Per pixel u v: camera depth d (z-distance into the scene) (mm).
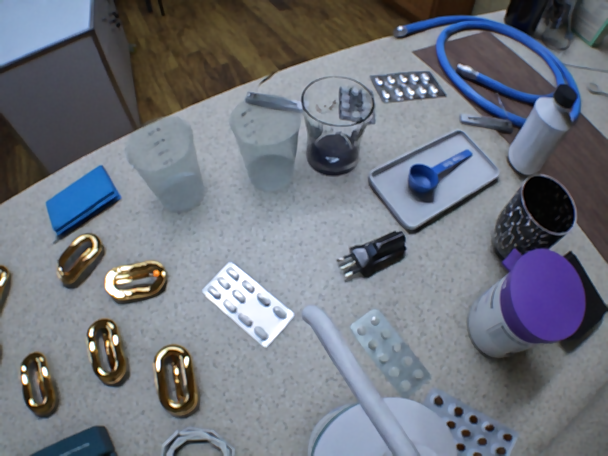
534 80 573
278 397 337
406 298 386
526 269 285
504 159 480
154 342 361
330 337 149
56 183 460
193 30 2140
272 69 1923
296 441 316
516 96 533
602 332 354
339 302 385
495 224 394
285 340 365
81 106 1284
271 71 1915
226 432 319
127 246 415
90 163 476
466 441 308
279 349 361
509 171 469
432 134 498
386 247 386
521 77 574
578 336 329
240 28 2133
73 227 424
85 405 322
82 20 1086
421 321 373
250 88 541
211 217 434
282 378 346
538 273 283
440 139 482
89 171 469
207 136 495
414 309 380
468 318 369
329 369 351
